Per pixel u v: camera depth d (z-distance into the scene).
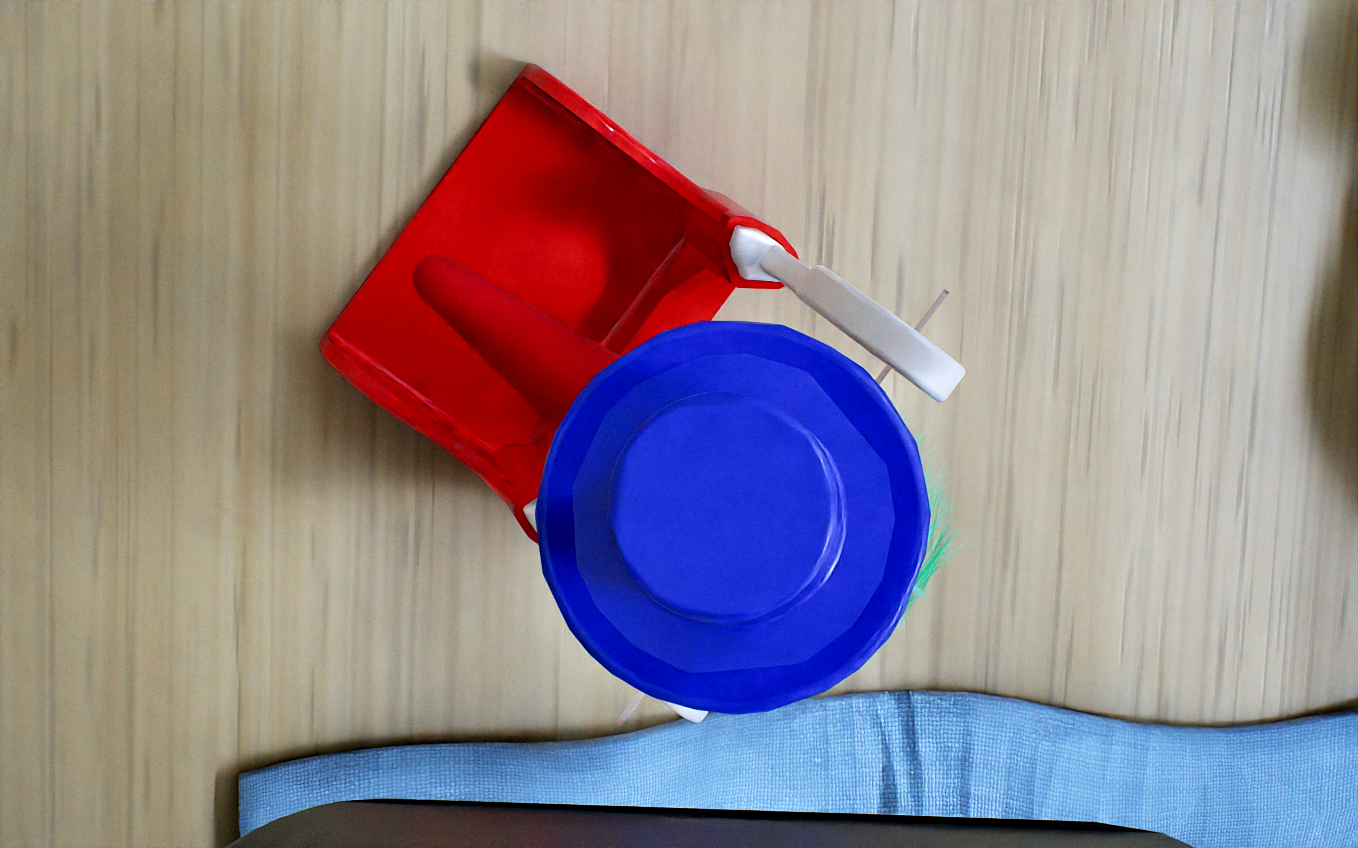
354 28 0.414
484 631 0.433
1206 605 0.452
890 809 0.446
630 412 0.285
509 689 0.435
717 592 0.265
